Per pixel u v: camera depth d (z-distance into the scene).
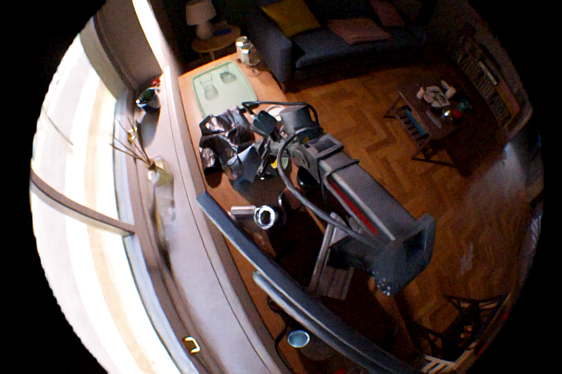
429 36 1.608
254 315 0.634
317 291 0.616
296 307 0.333
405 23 1.774
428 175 1.657
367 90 1.940
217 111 0.866
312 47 1.528
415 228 0.242
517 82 1.011
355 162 0.349
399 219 0.261
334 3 1.646
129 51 0.531
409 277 0.263
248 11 1.535
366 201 0.293
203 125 0.835
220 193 0.756
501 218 1.509
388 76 2.035
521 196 1.596
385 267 0.254
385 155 1.707
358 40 1.544
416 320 1.259
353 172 0.334
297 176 0.675
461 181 1.646
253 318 0.602
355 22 1.651
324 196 0.367
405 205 1.570
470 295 1.272
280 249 0.698
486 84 1.761
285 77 1.625
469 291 1.288
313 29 1.610
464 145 1.786
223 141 0.740
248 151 0.622
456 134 1.826
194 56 1.863
